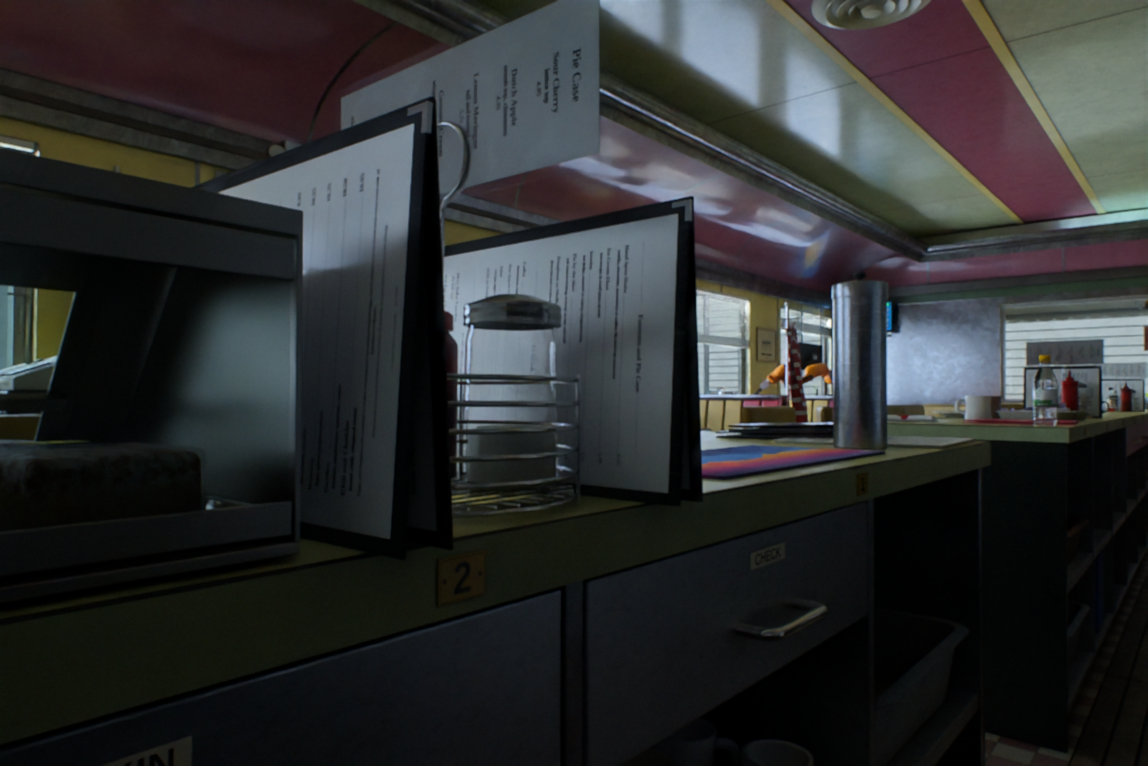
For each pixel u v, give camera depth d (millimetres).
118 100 3228
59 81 3075
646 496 574
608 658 554
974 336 8547
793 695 1030
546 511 529
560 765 519
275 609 346
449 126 566
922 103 4829
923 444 1236
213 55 3390
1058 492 2216
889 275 9131
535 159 508
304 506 424
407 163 389
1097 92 4634
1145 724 2420
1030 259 8175
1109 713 2475
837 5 3593
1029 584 2260
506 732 474
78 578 295
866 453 1057
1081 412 2829
